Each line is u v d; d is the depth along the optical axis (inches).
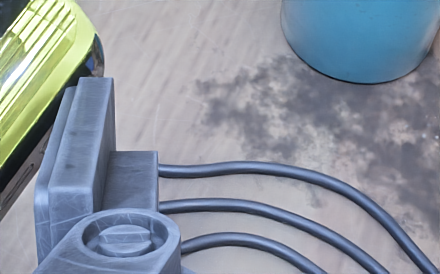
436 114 15.62
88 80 4.98
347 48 15.05
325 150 15.01
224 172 14.43
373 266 13.52
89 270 3.30
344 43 14.98
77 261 3.35
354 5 14.15
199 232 13.88
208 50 16.15
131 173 4.57
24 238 13.58
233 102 15.47
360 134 15.23
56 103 4.97
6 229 13.65
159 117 15.16
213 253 13.68
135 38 16.19
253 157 14.81
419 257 13.67
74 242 3.49
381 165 14.87
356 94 15.75
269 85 15.76
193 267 13.51
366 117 15.46
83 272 3.28
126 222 3.74
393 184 14.70
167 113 15.22
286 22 16.03
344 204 14.39
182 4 16.79
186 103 15.38
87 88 4.86
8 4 4.69
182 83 15.64
